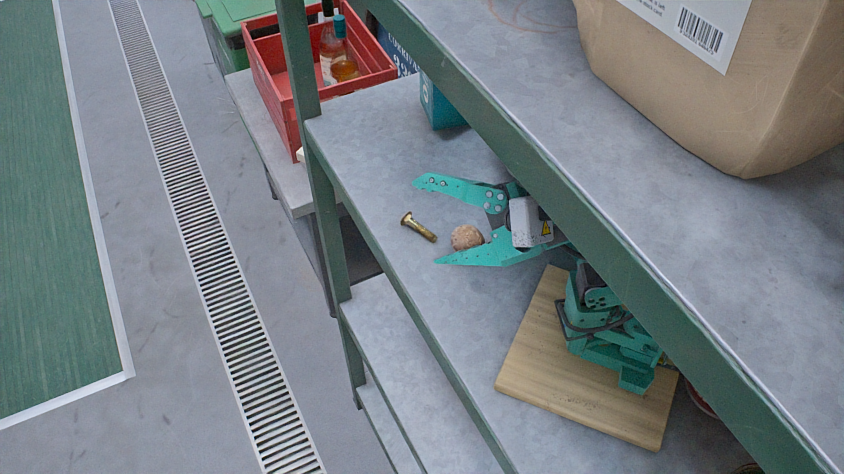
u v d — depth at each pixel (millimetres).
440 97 966
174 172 2424
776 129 326
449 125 1011
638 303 345
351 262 1941
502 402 710
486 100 423
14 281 2071
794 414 272
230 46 1997
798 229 342
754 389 283
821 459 260
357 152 980
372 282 1443
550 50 453
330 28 1890
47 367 1859
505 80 430
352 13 1780
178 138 2540
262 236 2197
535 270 830
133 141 2532
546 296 787
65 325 1958
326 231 1232
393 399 1256
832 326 301
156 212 2276
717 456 664
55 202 2309
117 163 2449
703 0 326
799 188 362
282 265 2114
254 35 2006
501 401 711
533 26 474
